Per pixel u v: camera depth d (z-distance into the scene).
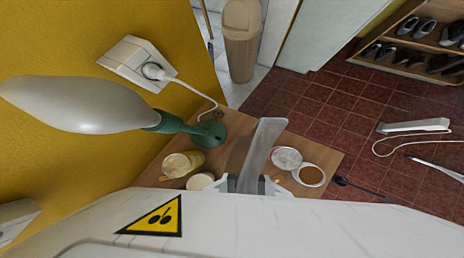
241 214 0.057
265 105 1.188
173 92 0.321
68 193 0.254
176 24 0.219
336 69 1.226
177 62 0.272
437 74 1.039
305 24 0.818
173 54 0.252
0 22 0.102
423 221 0.052
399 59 1.059
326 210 0.059
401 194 0.887
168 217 0.056
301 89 1.200
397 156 0.958
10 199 0.181
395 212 0.057
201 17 1.640
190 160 0.265
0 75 0.116
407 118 1.031
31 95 0.055
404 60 1.031
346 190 0.926
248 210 0.060
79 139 0.207
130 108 0.084
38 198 0.212
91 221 0.054
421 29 0.846
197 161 0.300
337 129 1.059
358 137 1.025
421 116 1.024
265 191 0.102
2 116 0.131
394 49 1.043
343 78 1.190
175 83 0.307
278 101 1.187
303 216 0.056
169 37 0.224
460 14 0.845
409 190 0.889
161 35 0.210
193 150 0.357
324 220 0.053
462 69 0.934
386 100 1.090
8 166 0.158
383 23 1.007
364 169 0.954
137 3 0.162
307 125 1.094
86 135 0.212
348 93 1.143
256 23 0.655
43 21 0.117
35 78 0.056
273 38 0.968
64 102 0.061
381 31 0.933
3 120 0.133
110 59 0.161
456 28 0.817
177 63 0.274
